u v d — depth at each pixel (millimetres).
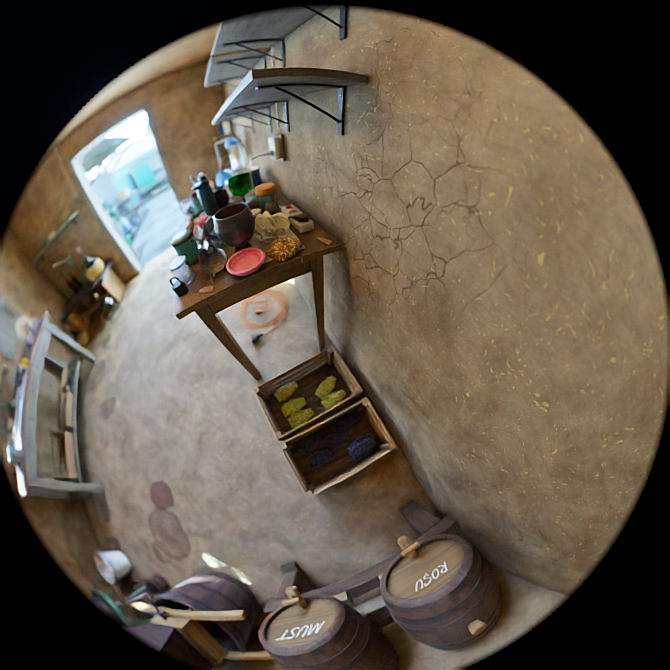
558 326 164
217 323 685
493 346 304
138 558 511
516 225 166
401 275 470
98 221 943
